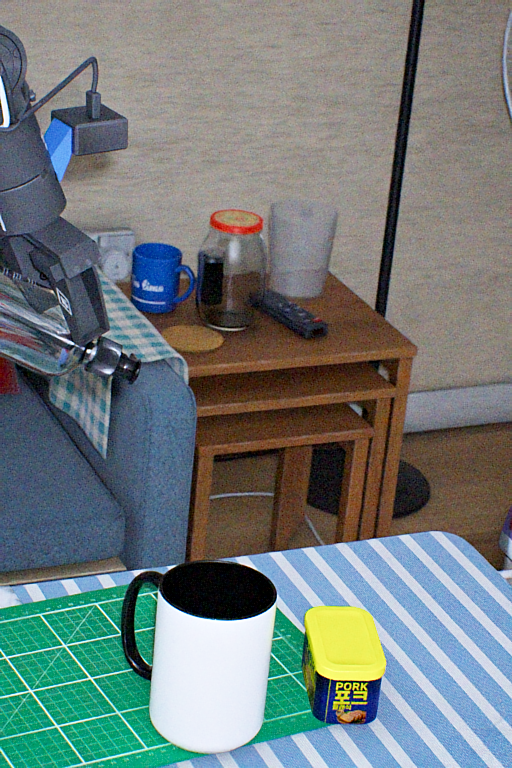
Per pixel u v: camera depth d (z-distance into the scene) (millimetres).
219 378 3195
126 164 3591
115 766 1420
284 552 1739
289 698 1521
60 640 1567
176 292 3255
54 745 1437
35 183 1369
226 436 3151
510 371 4144
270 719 1493
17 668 1525
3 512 2737
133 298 3255
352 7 3641
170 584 1447
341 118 3729
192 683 1413
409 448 4025
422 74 3759
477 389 4113
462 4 3730
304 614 1646
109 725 1466
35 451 2911
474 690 1562
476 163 3893
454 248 3957
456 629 1645
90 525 2759
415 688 1557
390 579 1712
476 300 4032
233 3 3542
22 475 2833
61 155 1389
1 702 1481
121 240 3611
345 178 3788
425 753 1477
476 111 3842
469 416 4135
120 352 1458
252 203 3729
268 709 1505
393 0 3668
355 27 3660
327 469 3863
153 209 3651
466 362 4088
